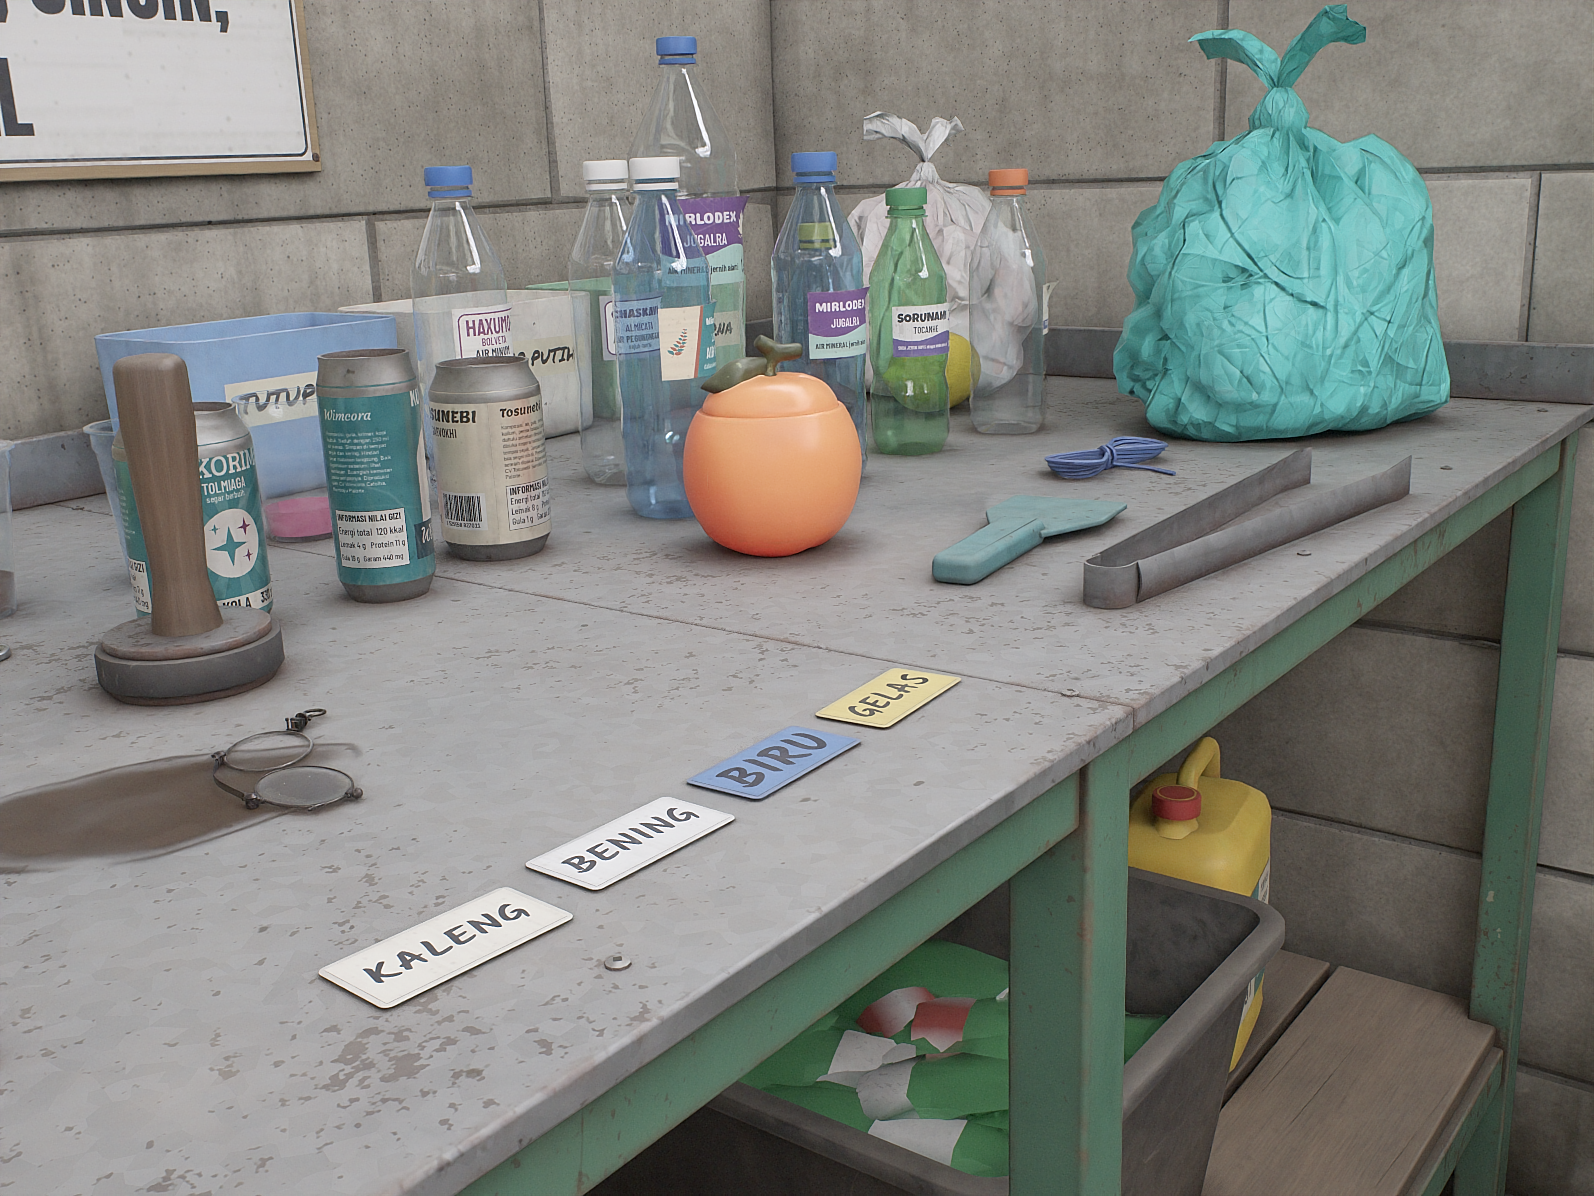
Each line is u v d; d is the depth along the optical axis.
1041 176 1.624
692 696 0.685
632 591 0.859
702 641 0.764
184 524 0.704
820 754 0.607
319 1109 0.391
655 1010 0.431
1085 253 1.613
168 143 1.206
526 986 0.446
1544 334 1.369
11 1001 0.449
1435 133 1.385
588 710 0.672
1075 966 0.677
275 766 0.620
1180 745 0.736
